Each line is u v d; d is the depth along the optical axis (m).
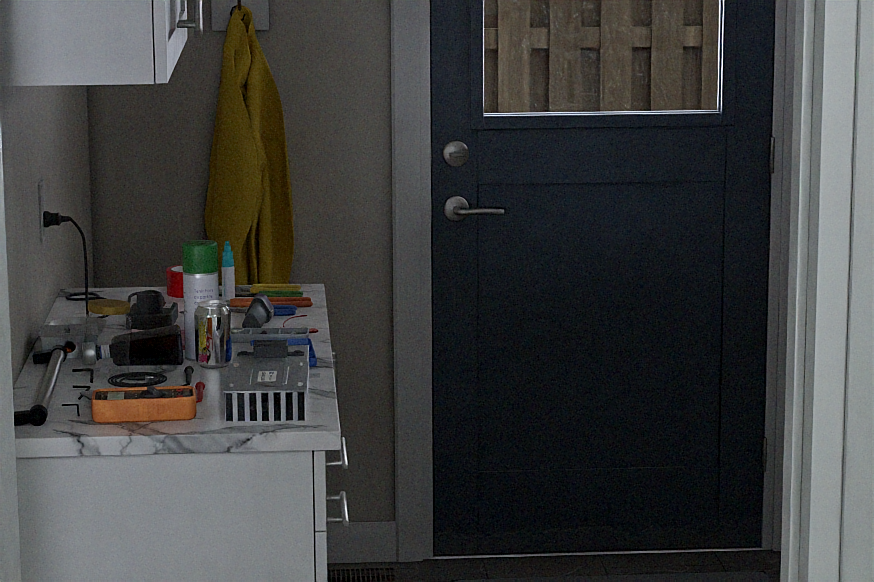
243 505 3.584
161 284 5.567
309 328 4.299
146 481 3.564
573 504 5.763
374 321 5.626
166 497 3.572
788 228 5.641
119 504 3.569
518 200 5.602
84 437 3.533
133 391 3.678
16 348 3.914
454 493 5.733
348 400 5.662
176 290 4.608
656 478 5.765
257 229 5.491
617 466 5.762
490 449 5.728
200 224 5.544
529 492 5.747
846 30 2.102
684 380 5.728
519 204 5.604
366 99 5.511
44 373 3.958
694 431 5.758
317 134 5.519
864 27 2.091
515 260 5.632
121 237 5.536
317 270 5.589
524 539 5.772
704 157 5.603
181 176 5.516
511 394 5.702
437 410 5.685
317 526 3.601
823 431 2.180
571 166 5.583
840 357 2.166
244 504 3.584
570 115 5.551
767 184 5.628
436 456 5.710
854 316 2.147
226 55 5.373
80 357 4.076
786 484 2.248
